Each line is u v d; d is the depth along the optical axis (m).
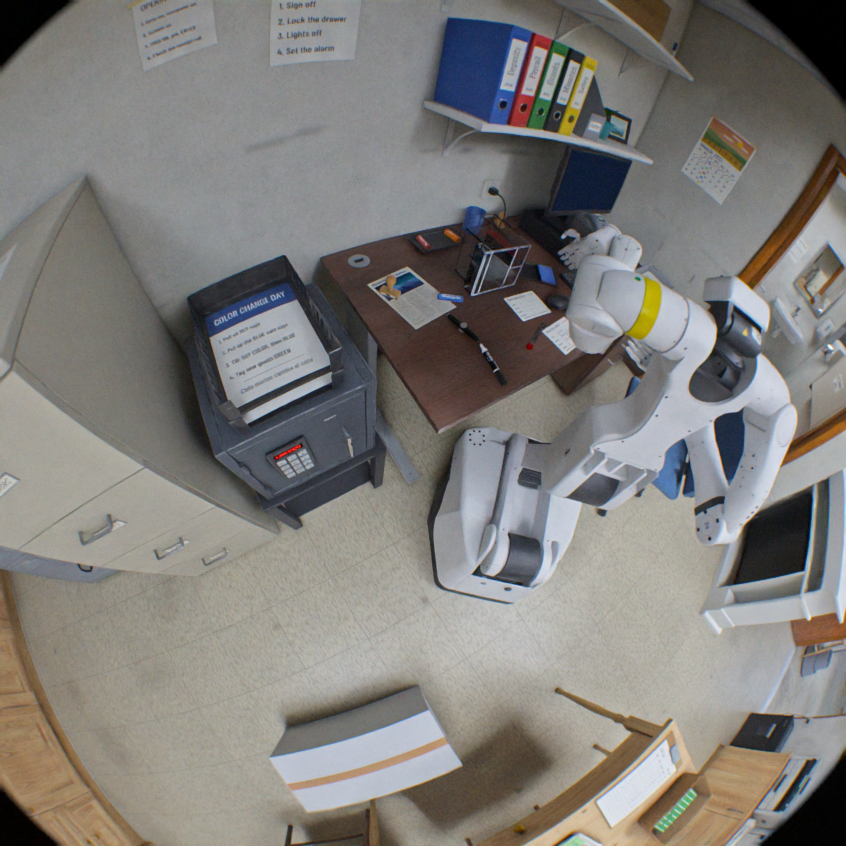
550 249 1.177
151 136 0.393
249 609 1.187
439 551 1.237
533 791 0.870
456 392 0.858
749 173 0.631
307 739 0.832
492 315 0.993
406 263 1.058
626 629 1.271
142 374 0.571
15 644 0.608
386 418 1.628
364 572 1.320
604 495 0.697
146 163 0.443
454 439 1.619
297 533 1.355
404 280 1.018
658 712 1.038
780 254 0.758
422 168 0.902
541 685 1.148
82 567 0.870
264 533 1.156
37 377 0.215
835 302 1.057
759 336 0.311
